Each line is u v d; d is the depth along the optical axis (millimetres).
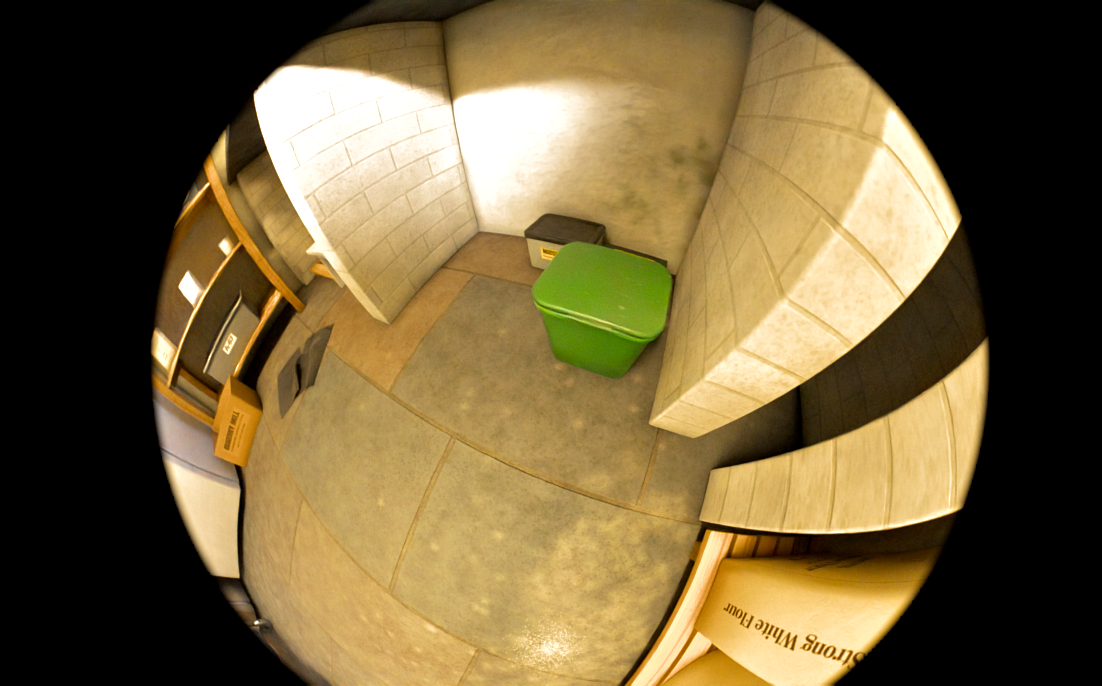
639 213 561
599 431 455
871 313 82
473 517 364
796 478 183
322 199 224
